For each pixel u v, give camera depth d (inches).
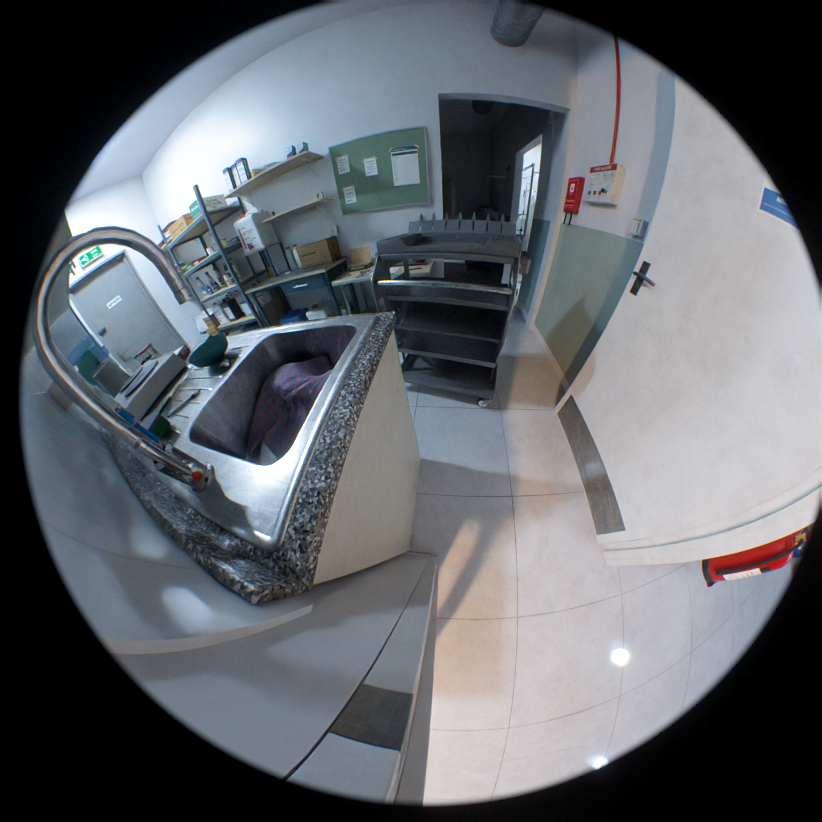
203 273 59.23
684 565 17.20
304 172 37.01
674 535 13.42
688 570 15.92
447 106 51.01
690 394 13.91
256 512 6.81
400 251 29.76
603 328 36.47
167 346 57.84
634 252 22.93
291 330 18.54
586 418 36.86
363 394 12.26
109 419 2.67
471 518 35.41
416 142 32.33
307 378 17.97
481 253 26.32
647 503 18.92
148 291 39.73
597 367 33.05
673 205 9.17
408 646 3.58
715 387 10.33
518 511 35.22
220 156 23.20
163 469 5.12
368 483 13.52
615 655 11.55
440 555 31.18
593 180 23.92
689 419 13.99
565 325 53.19
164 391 14.53
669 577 17.35
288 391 17.22
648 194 14.43
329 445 9.29
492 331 43.01
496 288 27.11
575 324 47.84
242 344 18.78
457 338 51.97
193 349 21.33
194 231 36.98
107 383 10.47
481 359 45.59
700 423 12.34
